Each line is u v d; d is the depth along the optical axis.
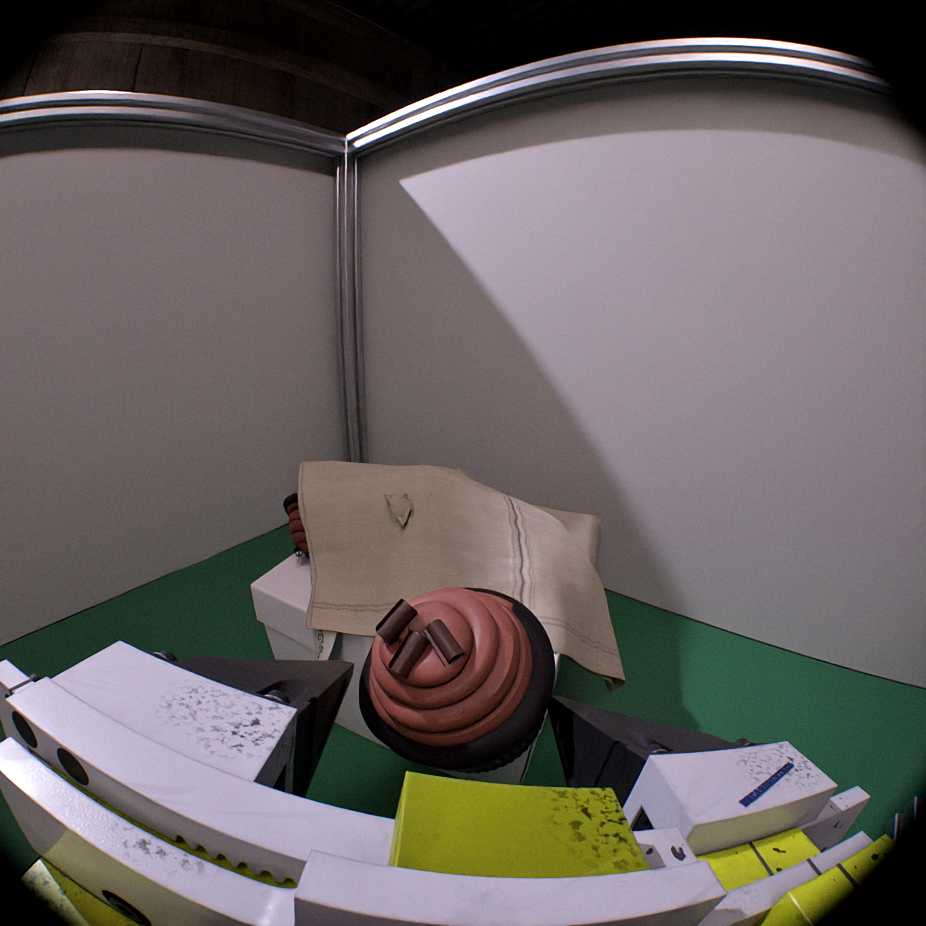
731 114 0.210
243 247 0.417
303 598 0.234
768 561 0.304
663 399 0.338
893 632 0.219
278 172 0.416
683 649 0.330
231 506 0.494
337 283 0.532
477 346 0.453
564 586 0.226
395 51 1.100
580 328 0.370
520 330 0.412
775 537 0.296
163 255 0.346
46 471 0.299
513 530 0.242
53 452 0.302
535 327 0.400
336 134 0.429
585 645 0.218
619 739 0.076
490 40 1.268
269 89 0.863
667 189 0.274
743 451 0.301
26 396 0.268
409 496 0.239
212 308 0.411
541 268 0.375
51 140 0.197
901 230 0.151
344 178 0.466
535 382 0.420
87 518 0.343
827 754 0.183
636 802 0.058
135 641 0.321
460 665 0.096
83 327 0.301
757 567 0.312
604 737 0.080
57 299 0.270
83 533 0.341
